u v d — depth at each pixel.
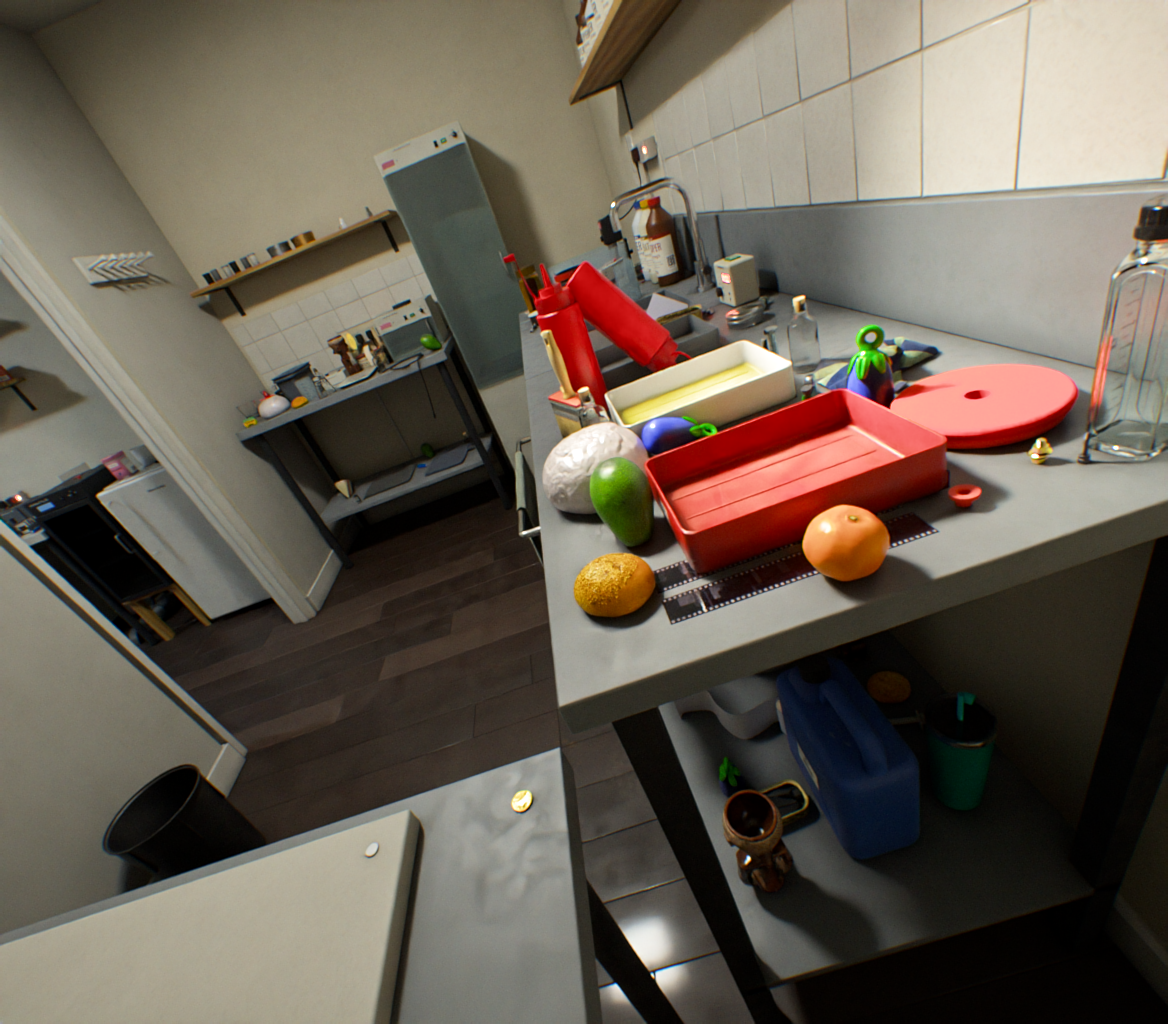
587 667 0.442
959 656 1.025
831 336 0.861
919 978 0.890
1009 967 0.866
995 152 0.584
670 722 1.193
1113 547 0.399
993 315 0.641
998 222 0.591
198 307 2.607
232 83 2.310
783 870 0.867
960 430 0.494
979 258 0.632
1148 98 0.437
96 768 1.460
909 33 0.637
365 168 2.509
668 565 0.517
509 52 2.364
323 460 3.097
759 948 0.813
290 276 2.691
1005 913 0.752
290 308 2.756
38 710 1.376
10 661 1.354
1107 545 0.398
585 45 1.650
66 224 2.006
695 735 1.145
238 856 0.535
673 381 0.860
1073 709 0.775
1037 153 0.540
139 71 2.258
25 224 1.836
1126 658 0.556
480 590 2.332
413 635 2.222
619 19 1.142
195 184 2.466
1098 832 0.692
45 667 1.425
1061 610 0.731
